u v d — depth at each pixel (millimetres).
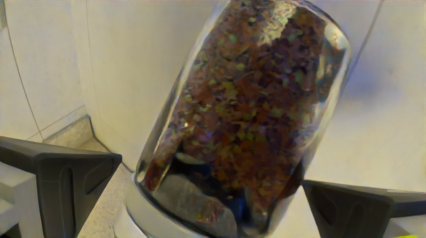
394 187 149
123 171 411
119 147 406
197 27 193
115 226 90
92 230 319
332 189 75
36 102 324
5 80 260
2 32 226
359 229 55
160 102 270
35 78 304
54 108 361
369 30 119
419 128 121
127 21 240
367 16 116
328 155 176
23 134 323
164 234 75
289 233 248
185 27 200
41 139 361
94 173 76
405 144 132
